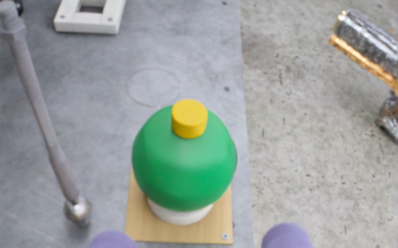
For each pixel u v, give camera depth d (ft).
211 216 1.616
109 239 0.300
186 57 1.980
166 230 1.543
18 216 1.427
